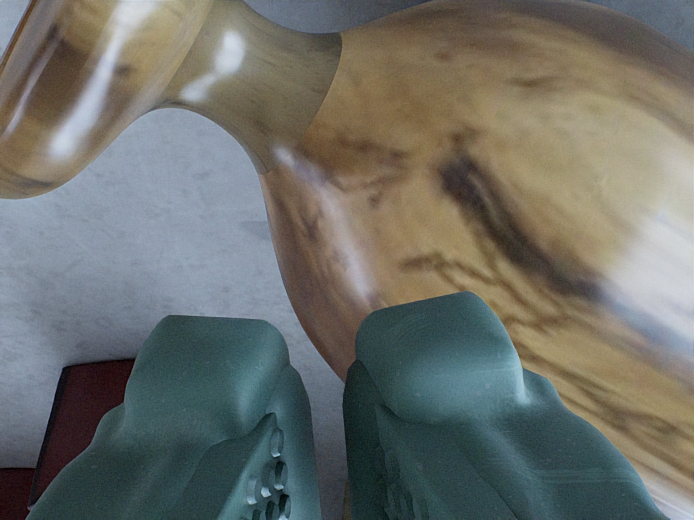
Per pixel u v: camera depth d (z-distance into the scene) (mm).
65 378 424
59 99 205
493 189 226
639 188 228
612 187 227
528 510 122
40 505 130
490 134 228
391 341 138
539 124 228
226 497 126
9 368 435
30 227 371
